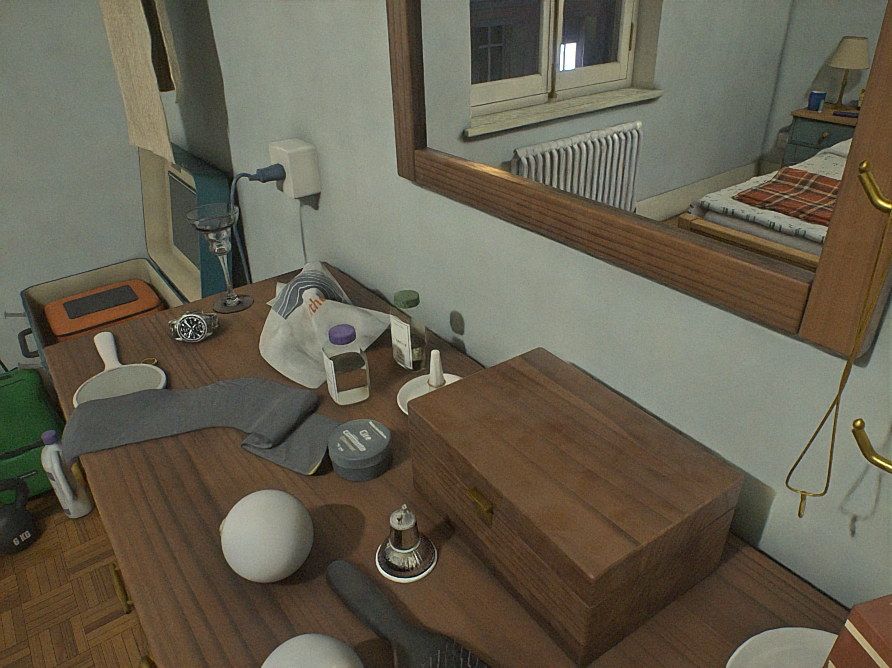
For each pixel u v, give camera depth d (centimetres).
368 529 61.5
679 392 62.1
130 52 131.4
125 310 175.4
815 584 56.2
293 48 104.6
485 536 55.2
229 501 65.3
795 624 50.9
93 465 70.7
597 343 69.3
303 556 54.6
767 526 58.6
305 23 98.5
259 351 90.7
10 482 167.9
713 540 52.5
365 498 65.1
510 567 52.9
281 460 70.2
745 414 56.6
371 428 69.7
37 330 169.0
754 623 51.2
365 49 87.2
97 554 170.6
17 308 187.8
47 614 154.5
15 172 174.0
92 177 186.4
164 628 52.7
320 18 94.3
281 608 54.2
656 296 60.5
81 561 168.7
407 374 84.4
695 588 54.4
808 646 48.4
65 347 93.5
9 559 169.6
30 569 166.6
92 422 76.3
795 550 56.9
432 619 52.8
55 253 188.3
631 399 67.8
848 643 22.8
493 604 53.8
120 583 87.9
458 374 84.0
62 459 173.2
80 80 174.7
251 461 70.6
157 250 197.0
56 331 167.4
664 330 61.1
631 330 64.6
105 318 172.3
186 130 172.3
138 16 118.2
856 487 50.1
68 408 80.2
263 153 131.1
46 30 165.4
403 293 81.3
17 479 170.1
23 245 182.3
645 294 61.5
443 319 94.2
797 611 51.9
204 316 92.4
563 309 71.9
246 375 85.5
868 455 36.6
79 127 179.2
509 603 53.9
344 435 68.8
